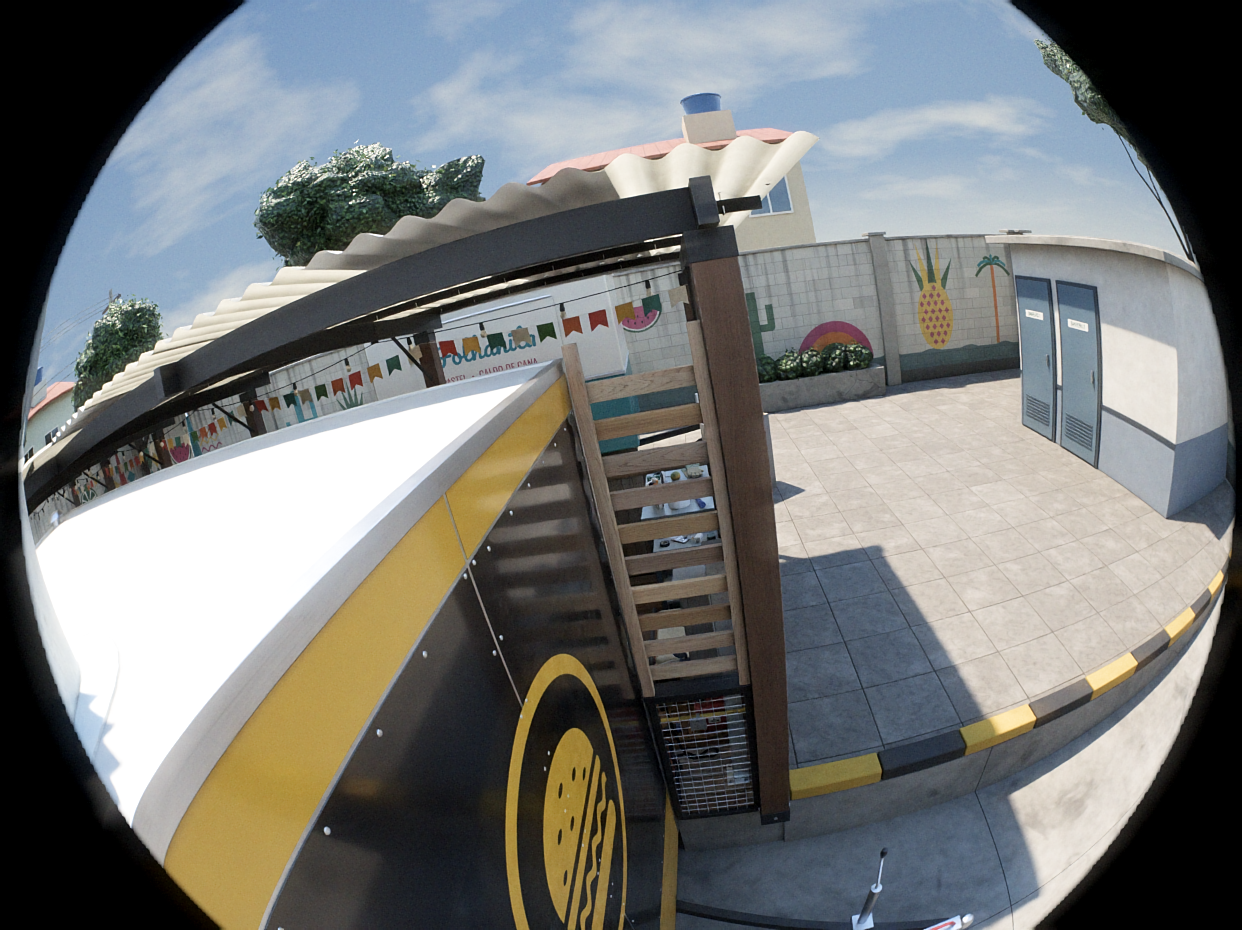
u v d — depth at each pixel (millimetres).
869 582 4148
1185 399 2868
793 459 7028
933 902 1823
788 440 7761
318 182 9084
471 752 716
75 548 996
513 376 1642
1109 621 2679
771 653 1955
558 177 1415
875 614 3751
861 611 3832
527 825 828
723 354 1602
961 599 3598
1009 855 1850
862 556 4530
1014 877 1665
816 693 3175
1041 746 2304
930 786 2403
